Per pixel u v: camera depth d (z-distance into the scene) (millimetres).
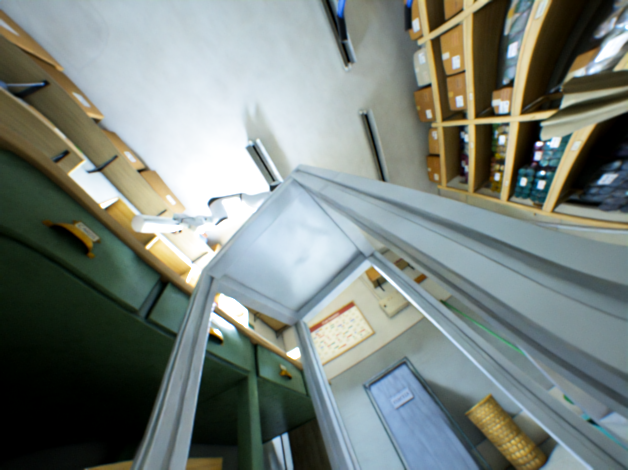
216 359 515
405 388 1322
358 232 477
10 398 350
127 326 366
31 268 255
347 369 2008
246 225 394
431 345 1783
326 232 491
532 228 58
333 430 307
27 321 289
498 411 1012
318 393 377
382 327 2206
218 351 524
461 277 69
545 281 52
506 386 200
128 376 433
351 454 279
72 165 883
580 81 303
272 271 491
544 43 978
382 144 2255
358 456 1339
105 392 434
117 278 360
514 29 951
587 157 1154
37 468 455
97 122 1212
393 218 115
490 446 1055
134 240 447
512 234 63
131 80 1260
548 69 1088
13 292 262
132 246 434
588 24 973
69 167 881
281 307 540
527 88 1104
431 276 104
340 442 287
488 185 2087
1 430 381
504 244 64
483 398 1202
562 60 1071
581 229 542
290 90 1692
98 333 349
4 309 269
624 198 949
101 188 1166
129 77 1246
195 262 1809
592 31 973
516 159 1430
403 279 416
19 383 340
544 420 169
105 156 1188
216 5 1216
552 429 165
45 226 271
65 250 284
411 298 376
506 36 1207
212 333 518
